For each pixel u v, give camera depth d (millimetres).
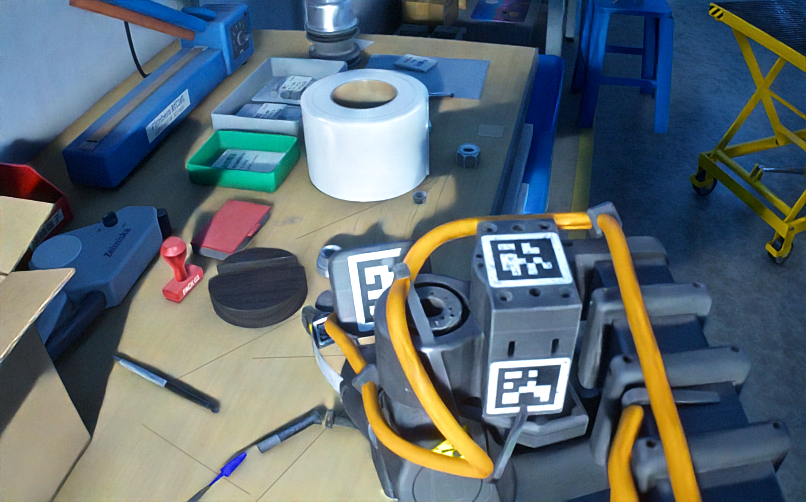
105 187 926
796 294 1768
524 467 278
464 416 289
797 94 2736
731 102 2662
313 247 803
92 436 599
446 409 257
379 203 865
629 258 259
